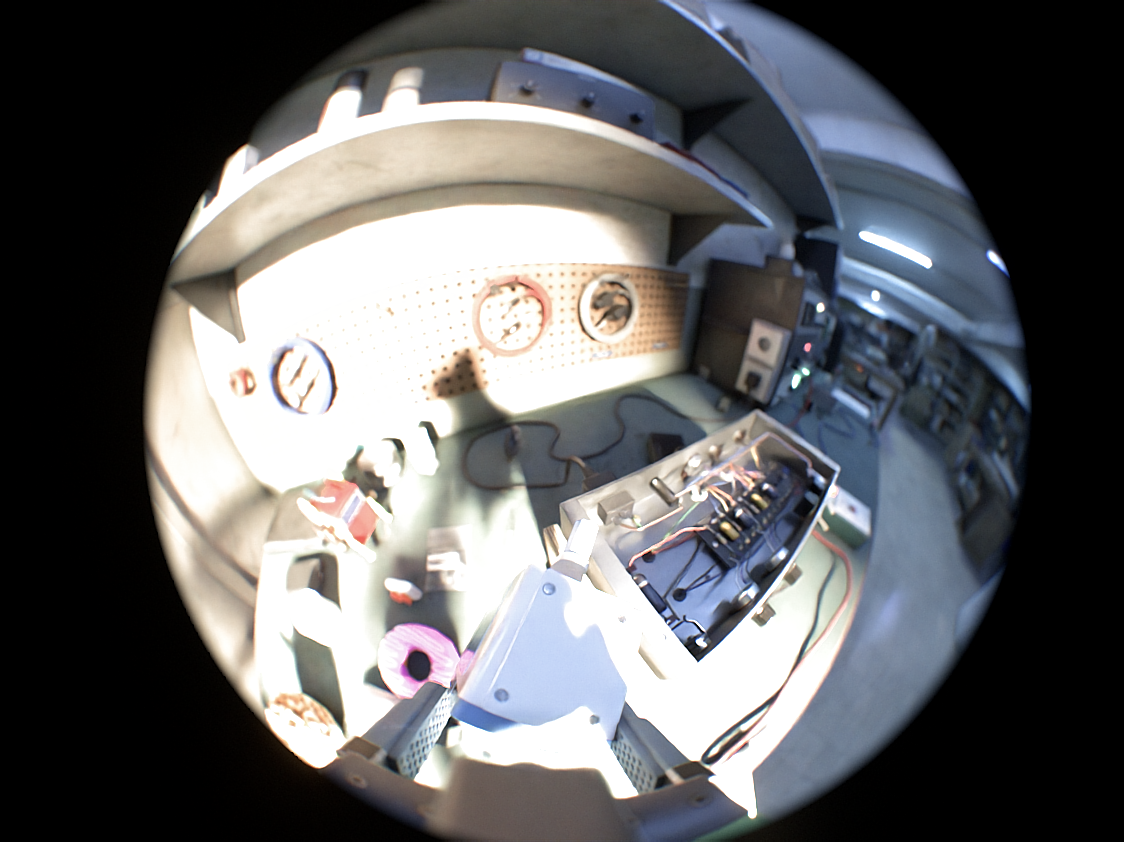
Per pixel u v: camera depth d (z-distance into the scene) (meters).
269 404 0.212
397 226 0.256
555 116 0.129
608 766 0.074
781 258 0.446
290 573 0.148
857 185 0.640
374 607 0.186
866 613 0.497
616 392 0.673
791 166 0.366
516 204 0.340
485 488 0.382
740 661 0.161
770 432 0.295
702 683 0.149
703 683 0.149
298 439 0.279
